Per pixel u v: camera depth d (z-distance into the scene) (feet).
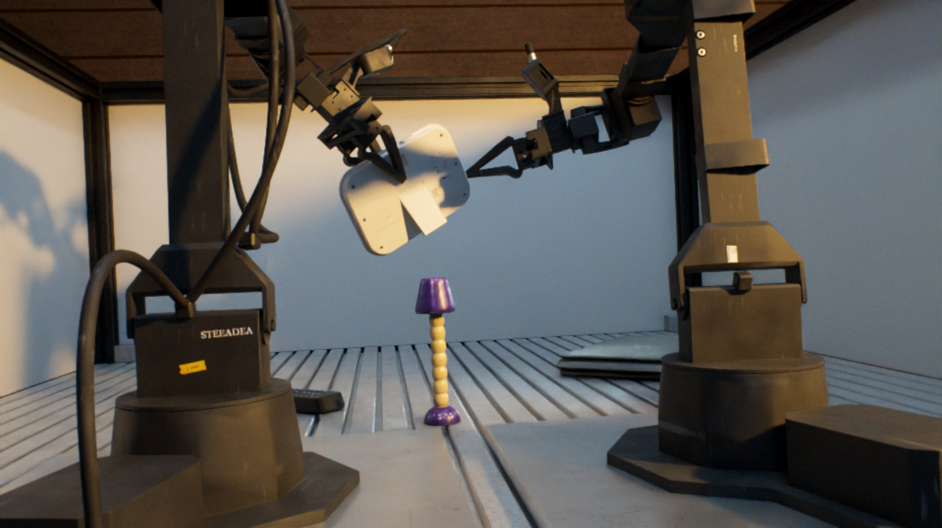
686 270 1.919
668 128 5.619
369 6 5.777
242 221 1.661
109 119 5.149
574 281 5.538
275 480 1.674
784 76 4.292
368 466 2.028
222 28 1.834
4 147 3.940
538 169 5.503
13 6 5.530
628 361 3.548
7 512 1.205
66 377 4.429
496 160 5.466
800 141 4.159
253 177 5.263
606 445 2.142
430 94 5.278
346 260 5.341
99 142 5.017
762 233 1.913
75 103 4.902
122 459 1.518
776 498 1.600
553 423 2.453
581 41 5.936
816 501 1.515
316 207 5.315
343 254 5.339
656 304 5.613
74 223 4.801
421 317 5.406
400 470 1.975
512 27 5.883
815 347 4.101
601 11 5.951
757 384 1.743
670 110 5.620
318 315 5.320
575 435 2.277
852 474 1.467
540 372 3.943
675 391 1.877
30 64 4.174
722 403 1.769
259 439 1.653
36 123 4.325
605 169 5.563
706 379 1.796
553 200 5.517
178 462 1.475
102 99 5.018
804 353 1.972
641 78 2.745
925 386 3.039
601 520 1.541
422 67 5.818
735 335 1.891
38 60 4.097
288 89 1.676
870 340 3.635
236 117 5.248
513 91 5.346
